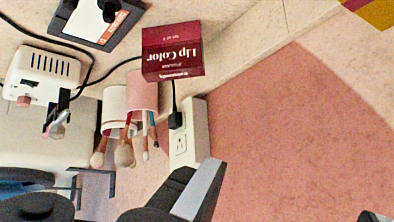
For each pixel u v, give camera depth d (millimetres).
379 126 328
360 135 341
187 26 509
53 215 56
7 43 547
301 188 385
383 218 86
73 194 1050
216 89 553
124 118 669
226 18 512
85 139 798
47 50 569
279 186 410
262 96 462
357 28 367
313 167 377
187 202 70
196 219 65
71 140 777
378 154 324
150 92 625
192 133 524
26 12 481
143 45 510
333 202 351
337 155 357
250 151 461
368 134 335
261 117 456
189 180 88
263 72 470
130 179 756
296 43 431
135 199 717
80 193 1006
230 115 511
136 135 753
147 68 493
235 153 485
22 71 524
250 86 486
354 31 369
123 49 576
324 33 400
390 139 318
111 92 689
